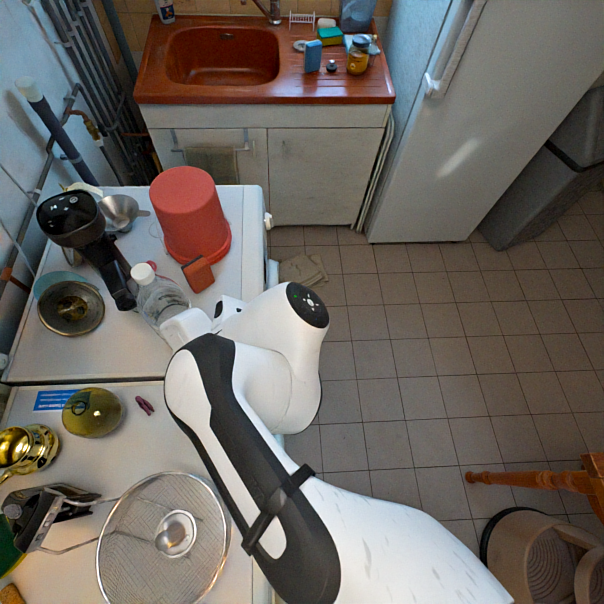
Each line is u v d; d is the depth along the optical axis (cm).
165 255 91.6
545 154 155.6
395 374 166.3
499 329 178.9
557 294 189.7
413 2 126.0
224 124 137.4
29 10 100.6
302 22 145.8
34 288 79.3
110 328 81.8
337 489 24.2
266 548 22.6
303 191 172.6
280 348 39.5
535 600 110.9
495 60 109.8
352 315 179.8
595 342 177.4
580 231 210.5
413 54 126.9
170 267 90.0
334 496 23.4
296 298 38.4
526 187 169.2
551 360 172.1
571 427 157.8
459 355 171.7
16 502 48.6
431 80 114.1
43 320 72.7
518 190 173.6
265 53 155.9
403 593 19.5
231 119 135.6
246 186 103.7
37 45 103.6
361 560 20.5
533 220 176.1
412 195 162.8
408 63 131.6
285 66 136.1
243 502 24.5
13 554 59.7
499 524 134.3
